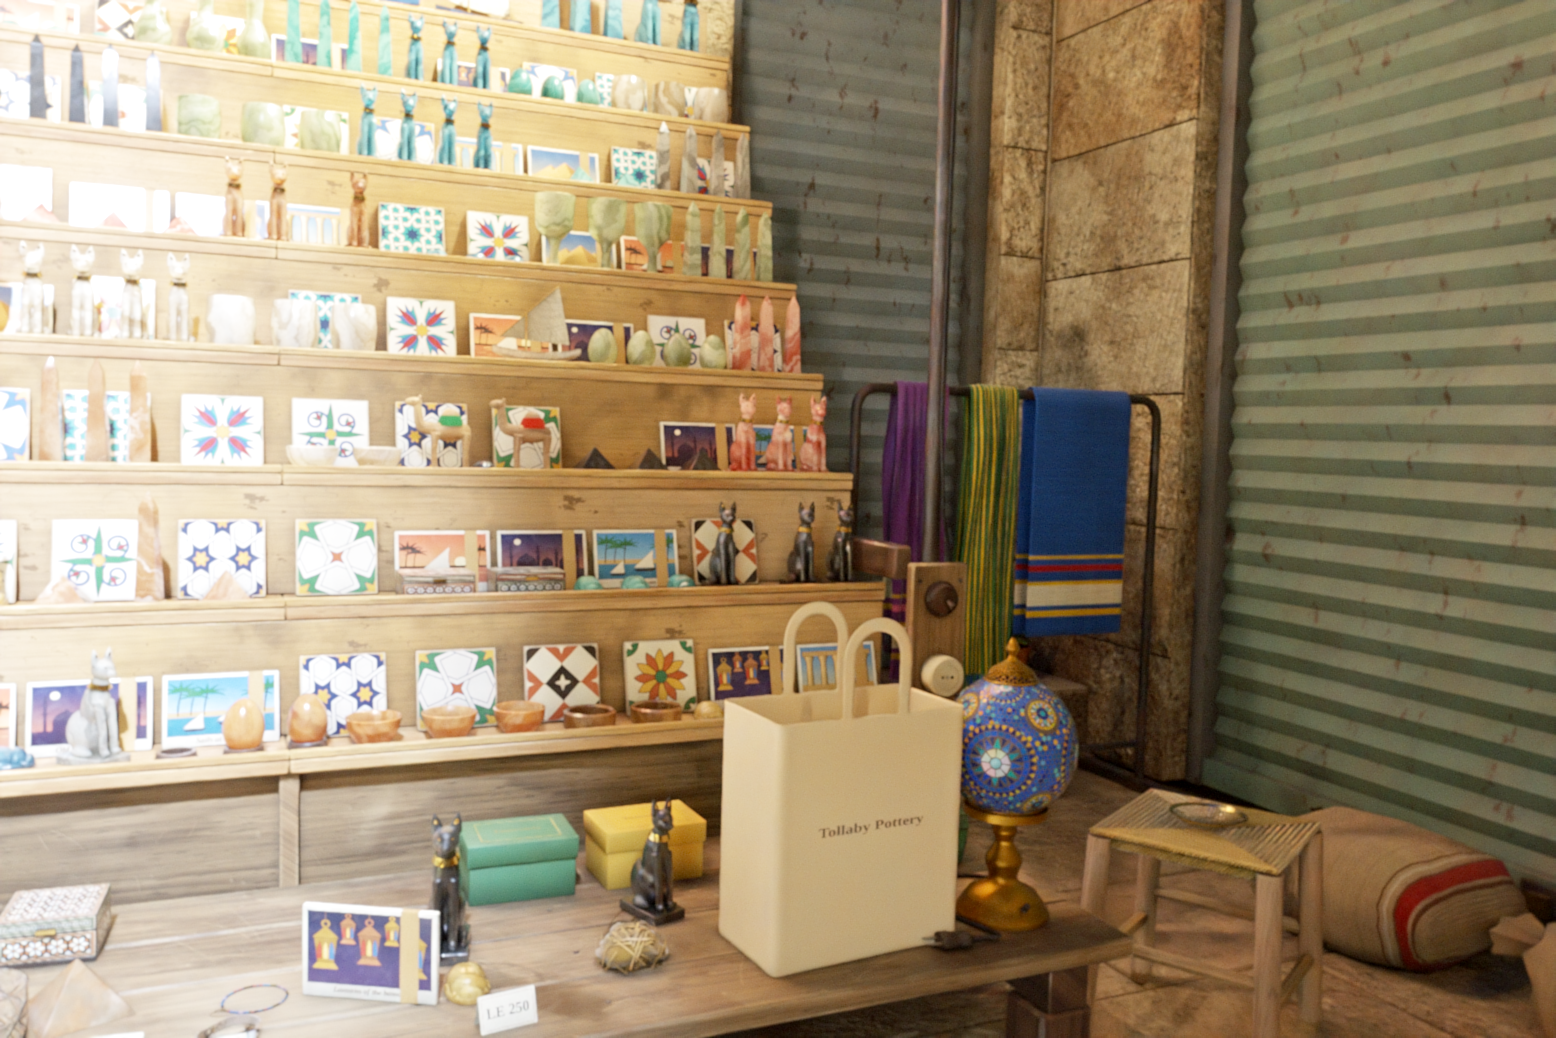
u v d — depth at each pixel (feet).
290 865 5.535
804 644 6.987
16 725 5.417
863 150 11.431
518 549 6.690
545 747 5.938
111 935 4.805
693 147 8.561
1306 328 9.449
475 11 9.075
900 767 4.822
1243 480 10.037
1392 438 8.779
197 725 5.646
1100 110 11.058
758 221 8.645
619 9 9.281
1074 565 9.569
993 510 9.252
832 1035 5.844
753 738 4.724
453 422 6.686
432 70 8.546
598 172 8.561
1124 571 10.761
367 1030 4.120
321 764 5.519
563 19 9.344
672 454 7.470
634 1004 4.362
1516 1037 6.029
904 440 8.892
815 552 7.485
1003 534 9.279
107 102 7.029
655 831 5.101
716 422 7.648
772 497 7.340
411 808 5.795
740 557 7.187
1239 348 10.103
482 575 6.584
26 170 6.802
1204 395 10.219
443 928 4.694
